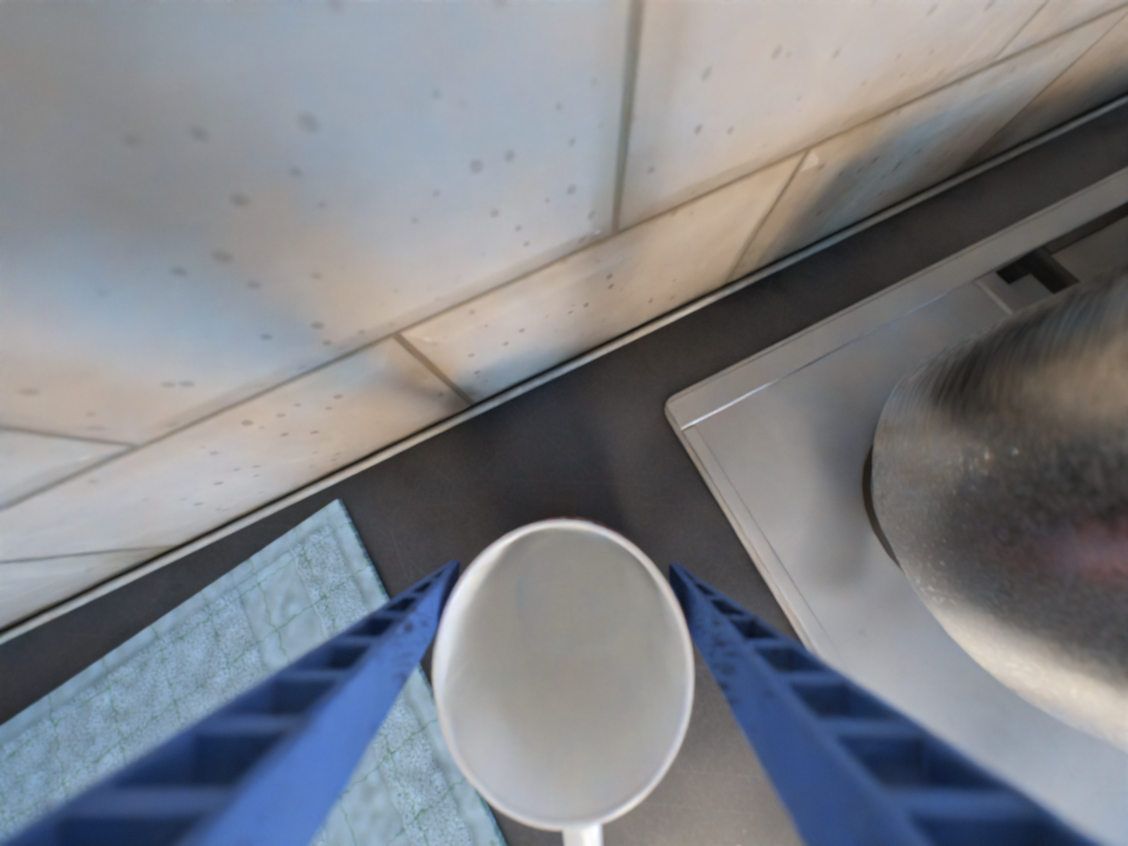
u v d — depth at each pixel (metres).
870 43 0.115
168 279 0.081
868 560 0.193
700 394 0.223
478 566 0.122
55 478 0.123
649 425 0.225
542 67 0.079
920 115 0.170
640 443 0.222
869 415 0.217
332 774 0.064
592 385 0.235
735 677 0.085
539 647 0.185
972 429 0.122
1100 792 0.161
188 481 0.155
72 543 0.156
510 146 0.091
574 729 0.139
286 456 0.174
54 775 0.182
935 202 0.265
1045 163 0.270
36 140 0.056
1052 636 0.105
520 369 0.210
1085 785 0.162
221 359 0.107
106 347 0.088
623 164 0.118
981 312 0.233
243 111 0.063
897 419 0.158
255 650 0.194
